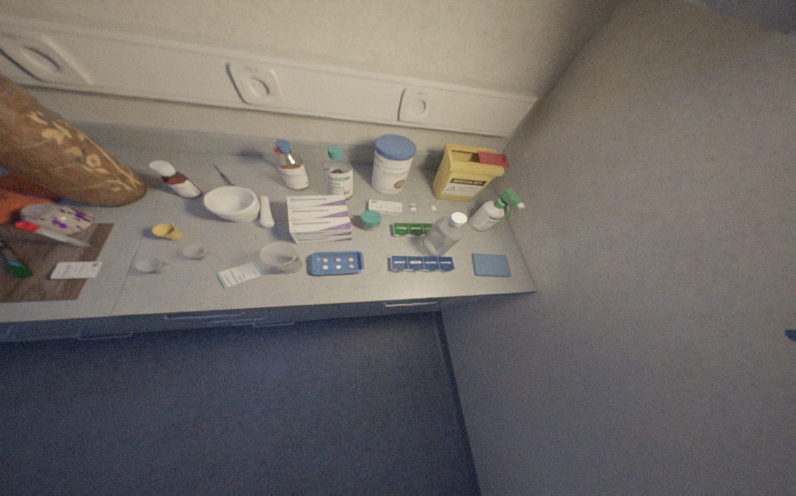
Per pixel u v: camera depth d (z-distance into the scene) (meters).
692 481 0.368
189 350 1.157
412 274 0.602
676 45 0.360
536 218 0.647
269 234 0.580
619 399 0.464
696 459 0.362
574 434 0.566
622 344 0.454
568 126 0.541
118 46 0.398
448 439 1.184
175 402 1.058
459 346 1.170
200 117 0.573
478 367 0.998
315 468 1.041
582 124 0.509
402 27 0.437
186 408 1.055
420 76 0.500
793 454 0.280
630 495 0.454
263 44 0.444
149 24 0.403
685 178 0.358
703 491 0.356
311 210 0.553
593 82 0.482
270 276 0.533
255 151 0.668
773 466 0.294
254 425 1.071
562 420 0.598
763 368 0.298
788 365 0.281
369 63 0.486
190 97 0.488
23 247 0.466
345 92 0.505
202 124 0.591
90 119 0.555
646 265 0.411
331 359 1.255
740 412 0.318
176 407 1.050
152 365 1.104
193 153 0.652
